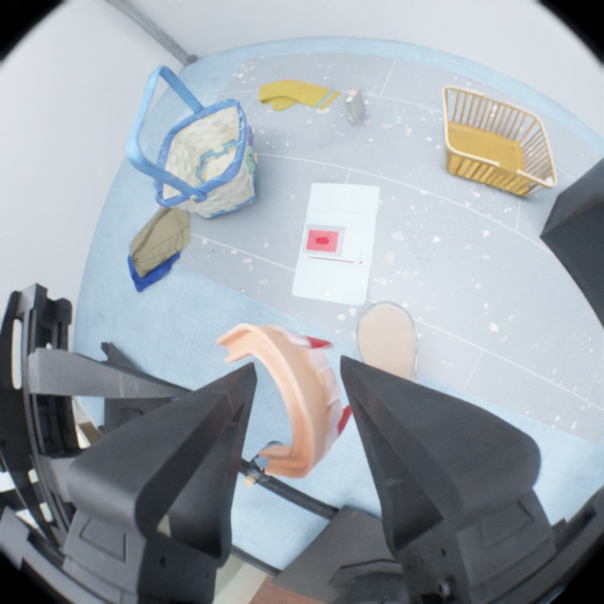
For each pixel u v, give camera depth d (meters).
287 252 0.368
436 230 0.301
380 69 0.323
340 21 0.296
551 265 0.238
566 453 0.198
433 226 0.303
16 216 0.308
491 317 0.274
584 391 0.200
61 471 0.051
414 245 0.311
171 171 0.339
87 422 1.020
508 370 0.261
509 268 0.265
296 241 0.364
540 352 0.243
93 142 0.434
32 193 0.331
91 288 0.566
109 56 0.284
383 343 0.267
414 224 0.311
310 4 0.256
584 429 0.187
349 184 0.338
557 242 0.211
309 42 0.375
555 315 0.235
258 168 0.392
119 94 0.409
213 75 0.463
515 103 0.236
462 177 0.287
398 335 0.259
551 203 0.233
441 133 0.294
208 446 0.053
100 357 0.540
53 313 0.101
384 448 0.065
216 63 0.467
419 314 0.307
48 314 0.097
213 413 0.058
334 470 0.334
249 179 0.329
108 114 0.422
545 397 0.233
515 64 0.185
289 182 0.372
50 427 0.081
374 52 0.326
